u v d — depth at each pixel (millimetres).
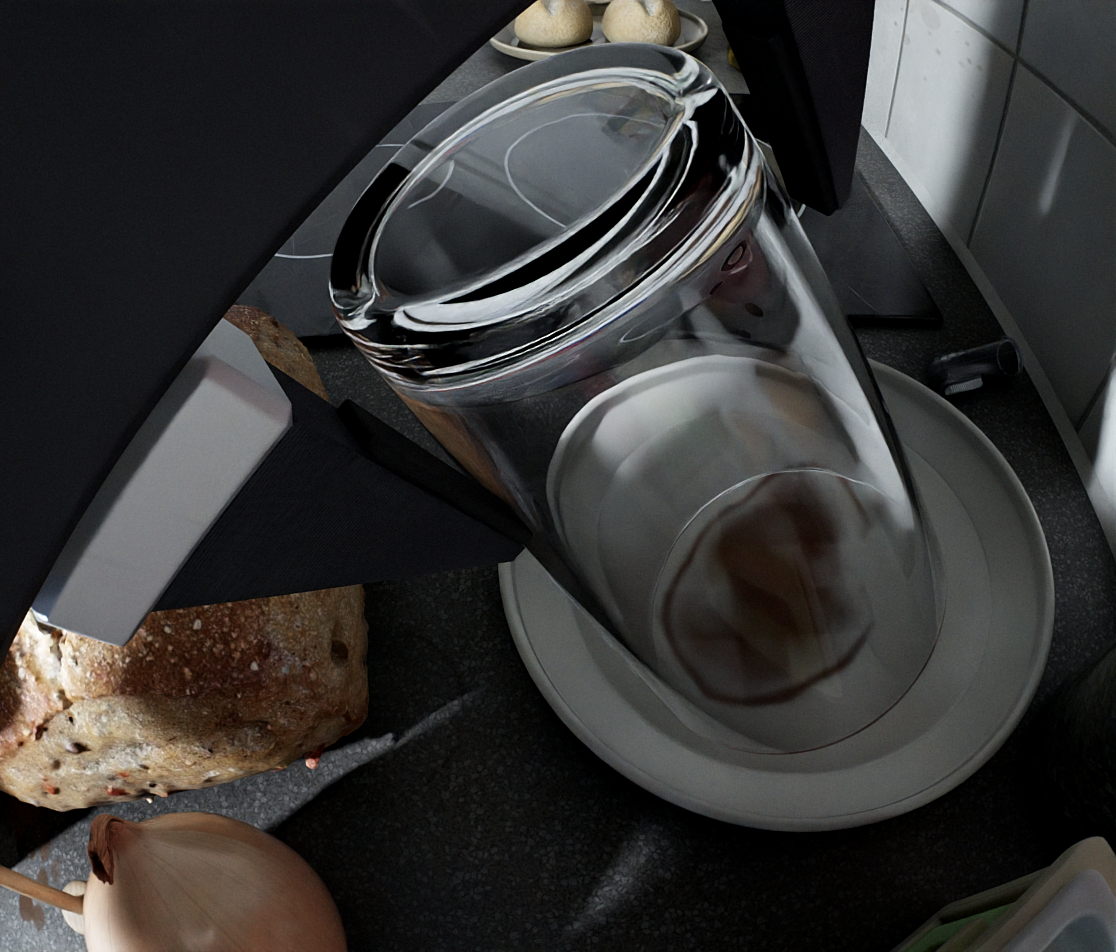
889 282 366
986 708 218
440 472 82
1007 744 220
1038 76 270
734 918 195
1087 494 283
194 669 177
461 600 269
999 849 197
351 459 68
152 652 174
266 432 58
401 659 255
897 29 415
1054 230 293
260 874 154
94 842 132
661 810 219
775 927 192
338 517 72
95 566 54
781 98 77
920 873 197
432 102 545
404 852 213
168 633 176
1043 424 310
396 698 246
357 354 354
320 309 369
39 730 167
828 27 68
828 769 217
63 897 160
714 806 198
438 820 219
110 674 171
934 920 178
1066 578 258
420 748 235
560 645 245
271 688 186
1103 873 109
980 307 363
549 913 200
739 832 213
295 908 153
